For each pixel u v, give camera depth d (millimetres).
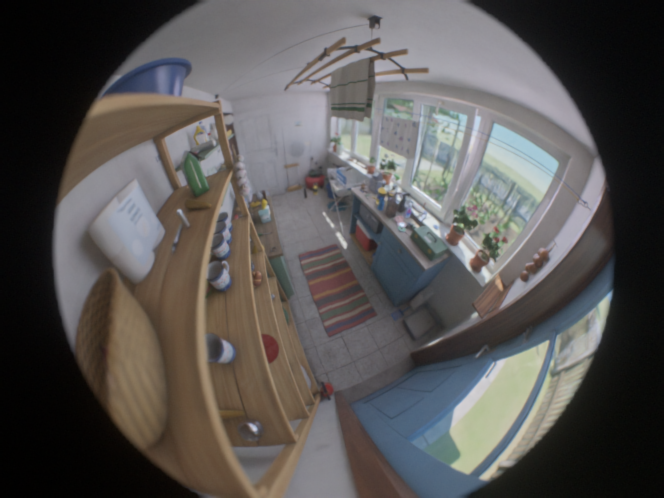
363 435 245
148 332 110
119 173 160
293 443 210
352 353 1423
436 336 1398
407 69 328
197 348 147
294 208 3065
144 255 204
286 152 2934
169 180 483
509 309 434
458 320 1283
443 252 1139
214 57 254
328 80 1293
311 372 1215
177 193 487
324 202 3220
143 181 296
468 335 689
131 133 94
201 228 317
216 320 442
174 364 119
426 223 1382
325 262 2198
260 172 2880
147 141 266
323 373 1277
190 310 183
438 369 823
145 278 204
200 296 207
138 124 87
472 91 495
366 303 1800
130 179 221
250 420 223
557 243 279
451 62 291
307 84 1493
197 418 77
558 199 270
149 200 344
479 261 934
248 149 2447
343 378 1245
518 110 281
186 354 136
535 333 244
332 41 355
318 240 2484
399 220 1455
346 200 3186
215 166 1181
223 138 504
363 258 2266
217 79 553
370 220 1917
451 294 1354
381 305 1790
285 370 589
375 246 2211
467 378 434
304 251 2328
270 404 289
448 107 743
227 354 327
